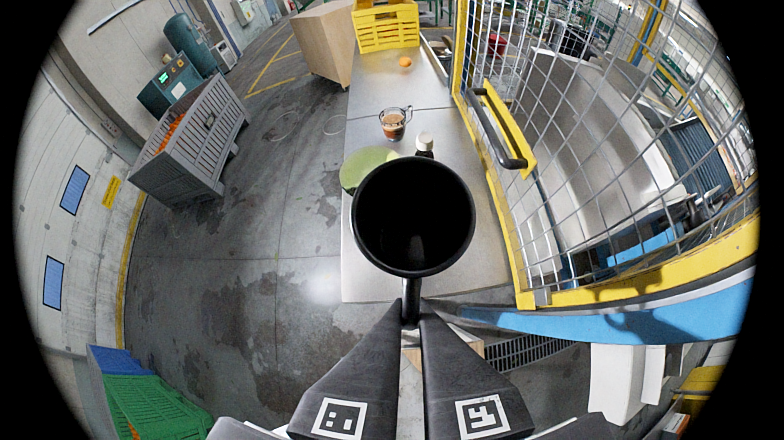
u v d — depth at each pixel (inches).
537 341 34.08
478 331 38.05
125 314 45.97
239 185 64.91
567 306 8.53
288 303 45.71
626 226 8.90
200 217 62.12
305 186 59.81
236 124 72.03
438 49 43.50
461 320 39.73
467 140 23.82
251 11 151.64
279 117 78.39
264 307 45.70
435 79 30.22
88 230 31.02
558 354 31.17
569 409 22.73
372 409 2.24
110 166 47.14
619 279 4.93
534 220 18.54
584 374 26.19
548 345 32.92
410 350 19.57
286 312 44.76
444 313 40.96
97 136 33.31
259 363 39.07
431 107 27.08
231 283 49.43
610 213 16.92
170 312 46.35
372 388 2.68
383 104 28.52
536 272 16.39
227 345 41.30
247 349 40.81
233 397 33.95
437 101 27.56
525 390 29.33
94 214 36.12
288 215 56.35
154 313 46.29
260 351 40.55
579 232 17.00
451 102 27.19
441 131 24.88
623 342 3.99
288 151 67.65
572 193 18.99
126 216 60.73
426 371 3.10
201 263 53.53
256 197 61.10
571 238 16.96
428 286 17.58
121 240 55.26
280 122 76.51
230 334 42.76
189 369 36.92
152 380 27.95
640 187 13.18
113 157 48.73
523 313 13.37
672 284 2.04
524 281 14.84
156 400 19.64
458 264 18.01
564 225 17.69
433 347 3.68
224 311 45.85
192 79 86.71
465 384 2.55
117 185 53.63
